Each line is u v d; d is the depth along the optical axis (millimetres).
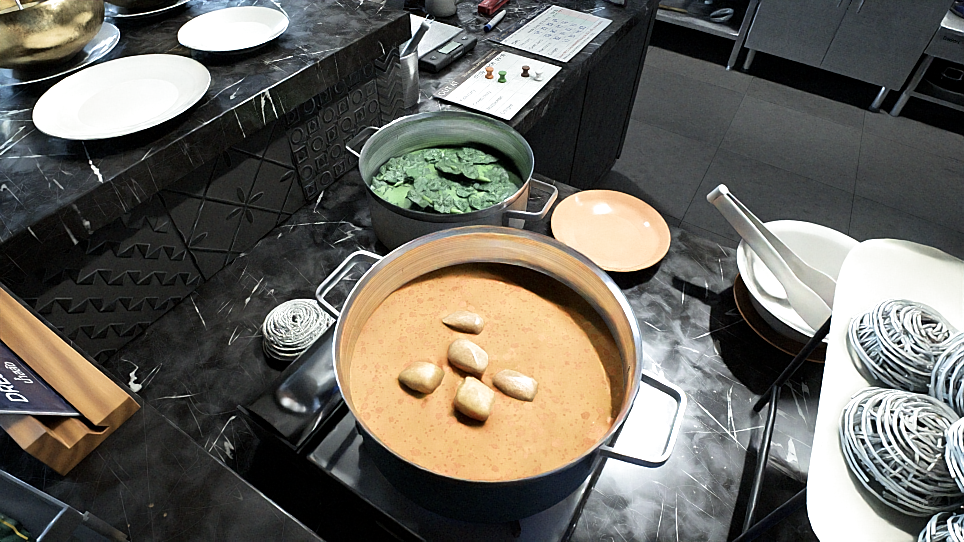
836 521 324
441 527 457
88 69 641
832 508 332
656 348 672
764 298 706
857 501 339
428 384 430
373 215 742
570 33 1307
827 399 390
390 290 501
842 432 371
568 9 1414
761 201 2121
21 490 311
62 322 559
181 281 681
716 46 3125
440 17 1356
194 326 669
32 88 646
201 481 324
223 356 640
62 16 607
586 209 831
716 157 2321
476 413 413
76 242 520
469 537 452
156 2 799
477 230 509
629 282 747
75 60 685
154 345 647
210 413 588
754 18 2682
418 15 1361
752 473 563
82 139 536
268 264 747
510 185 787
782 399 626
